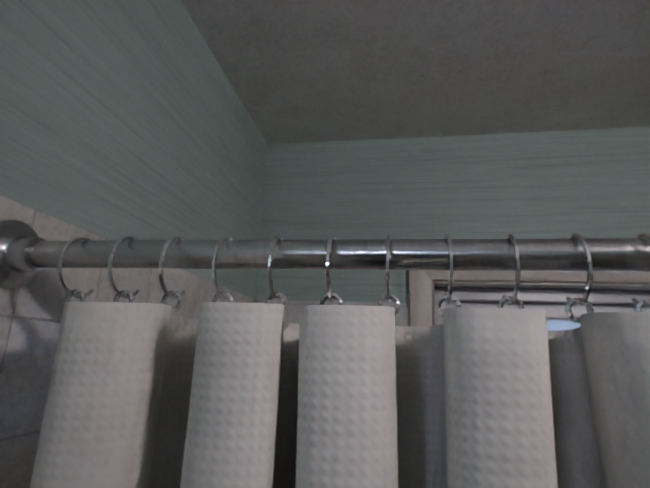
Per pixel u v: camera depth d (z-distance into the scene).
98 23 0.538
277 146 1.219
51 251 0.388
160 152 0.674
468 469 0.256
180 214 0.735
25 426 0.425
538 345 0.266
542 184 1.075
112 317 0.316
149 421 0.329
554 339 0.364
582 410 0.345
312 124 1.113
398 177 1.140
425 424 0.363
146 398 0.325
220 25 0.791
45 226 0.447
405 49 0.832
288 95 0.993
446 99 0.985
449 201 1.102
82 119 0.509
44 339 0.446
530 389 0.258
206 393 0.291
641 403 0.253
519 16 0.745
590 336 0.290
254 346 0.292
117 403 0.307
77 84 0.501
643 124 1.061
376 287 1.078
